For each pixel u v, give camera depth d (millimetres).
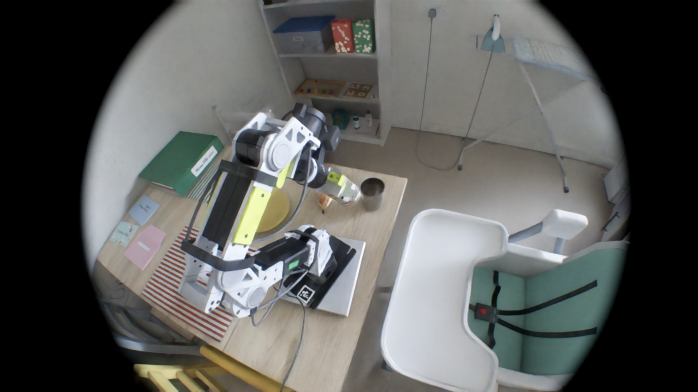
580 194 1588
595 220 1458
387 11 1389
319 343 621
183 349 844
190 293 317
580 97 1400
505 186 1705
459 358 559
